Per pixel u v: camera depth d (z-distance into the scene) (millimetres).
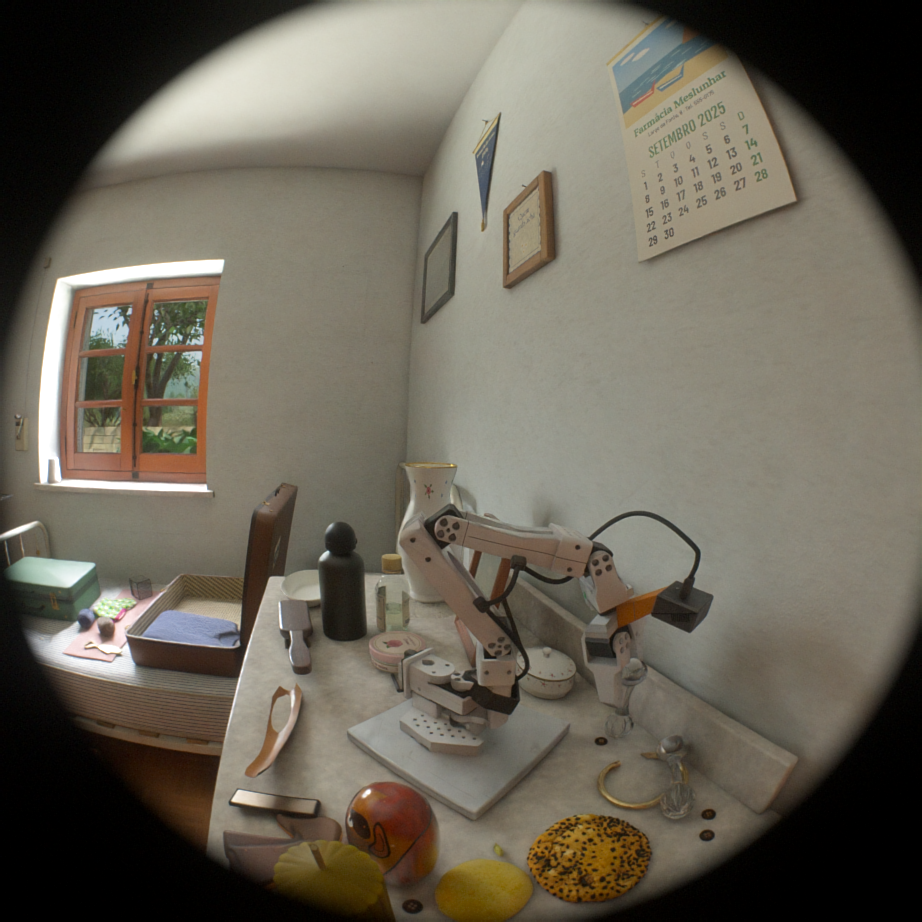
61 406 1471
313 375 1761
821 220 224
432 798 291
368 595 801
